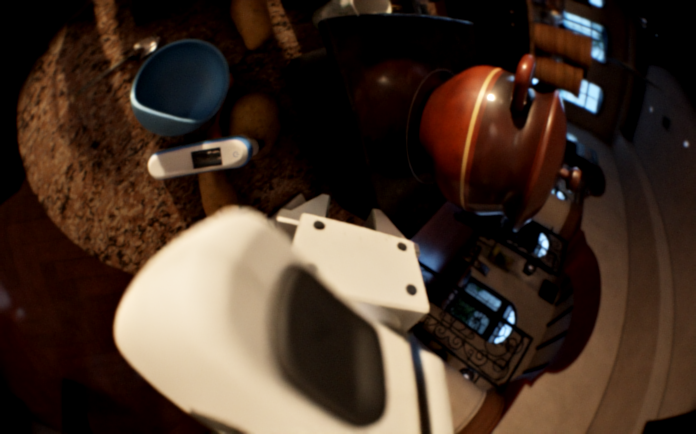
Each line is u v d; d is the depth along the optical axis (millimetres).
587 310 1982
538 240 5686
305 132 334
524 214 185
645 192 1363
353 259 104
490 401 1780
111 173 147
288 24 189
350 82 155
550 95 121
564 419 1246
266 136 245
